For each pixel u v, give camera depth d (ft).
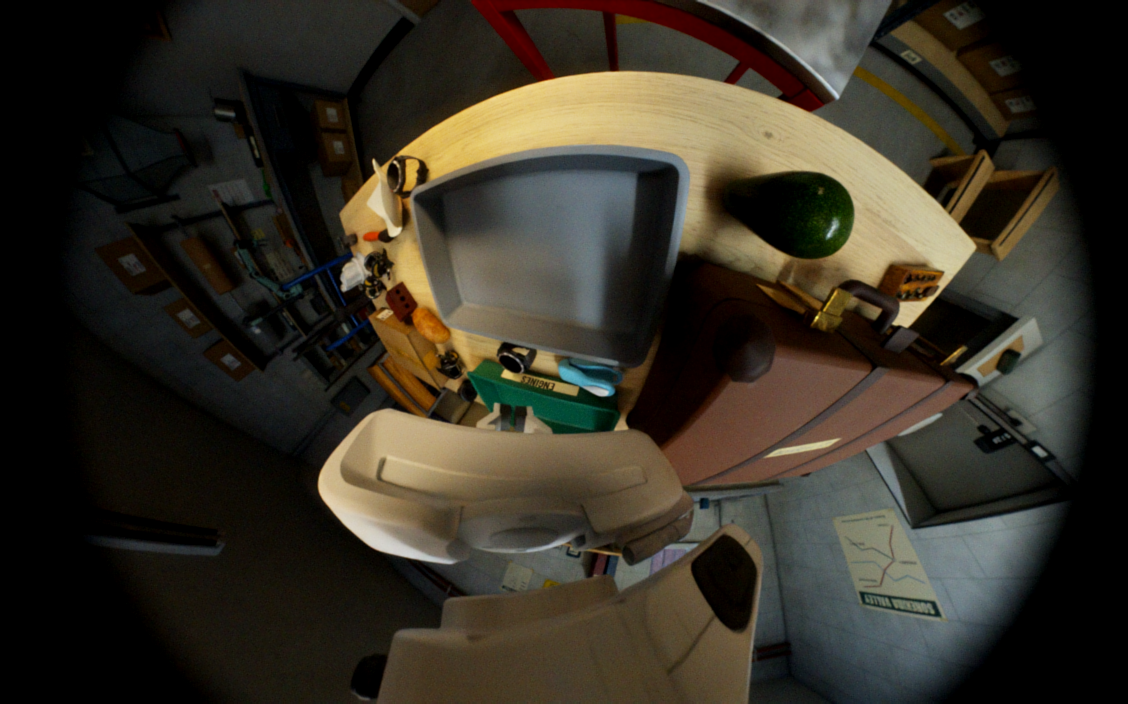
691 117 0.255
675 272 0.558
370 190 0.645
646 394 0.845
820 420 0.200
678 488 0.232
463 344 1.290
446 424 0.304
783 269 0.401
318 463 2.592
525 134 0.421
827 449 0.256
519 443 0.319
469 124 0.400
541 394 1.023
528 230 0.663
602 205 0.537
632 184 0.462
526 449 0.308
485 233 0.710
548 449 0.321
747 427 0.300
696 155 0.330
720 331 0.254
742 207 0.295
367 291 1.141
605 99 0.293
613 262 0.655
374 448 0.167
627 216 0.537
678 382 0.464
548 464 0.281
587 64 1.084
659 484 0.244
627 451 0.342
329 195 2.440
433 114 1.802
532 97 0.320
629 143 0.378
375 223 0.816
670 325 0.640
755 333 0.193
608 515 0.185
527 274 0.787
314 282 2.301
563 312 0.855
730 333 0.229
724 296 0.322
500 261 0.781
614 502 0.209
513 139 0.438
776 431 0.280
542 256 0.718
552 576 2.371
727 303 0.302
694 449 0.419
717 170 0.332
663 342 0.712
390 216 0.533
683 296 0.517
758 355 0.186
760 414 0.262
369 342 5.720
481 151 0.480
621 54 0.873
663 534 0.166
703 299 0.380
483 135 0.433
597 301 0.773
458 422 5.226
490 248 0.751
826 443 0.238
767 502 2.676
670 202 0.379
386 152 2.378
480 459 0.251
